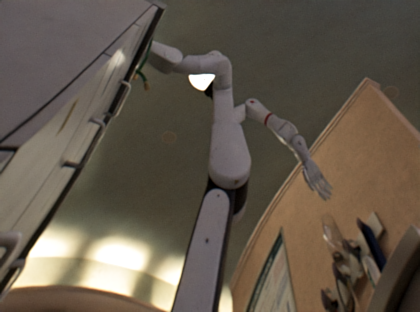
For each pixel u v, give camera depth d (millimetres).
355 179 1867
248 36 3062
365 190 1783
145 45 820
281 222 2370
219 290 737
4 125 324
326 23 3019
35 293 3641
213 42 3082
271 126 1492
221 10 2964
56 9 534
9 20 457
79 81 409
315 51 3125
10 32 436
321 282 1918
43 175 516
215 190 865
